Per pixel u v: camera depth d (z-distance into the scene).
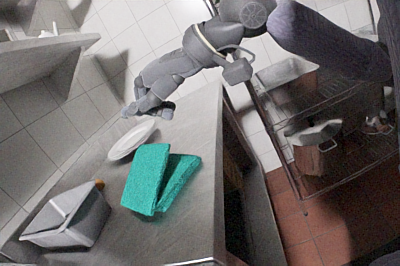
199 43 0.197
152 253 0.233
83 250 0.278
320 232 0.859
